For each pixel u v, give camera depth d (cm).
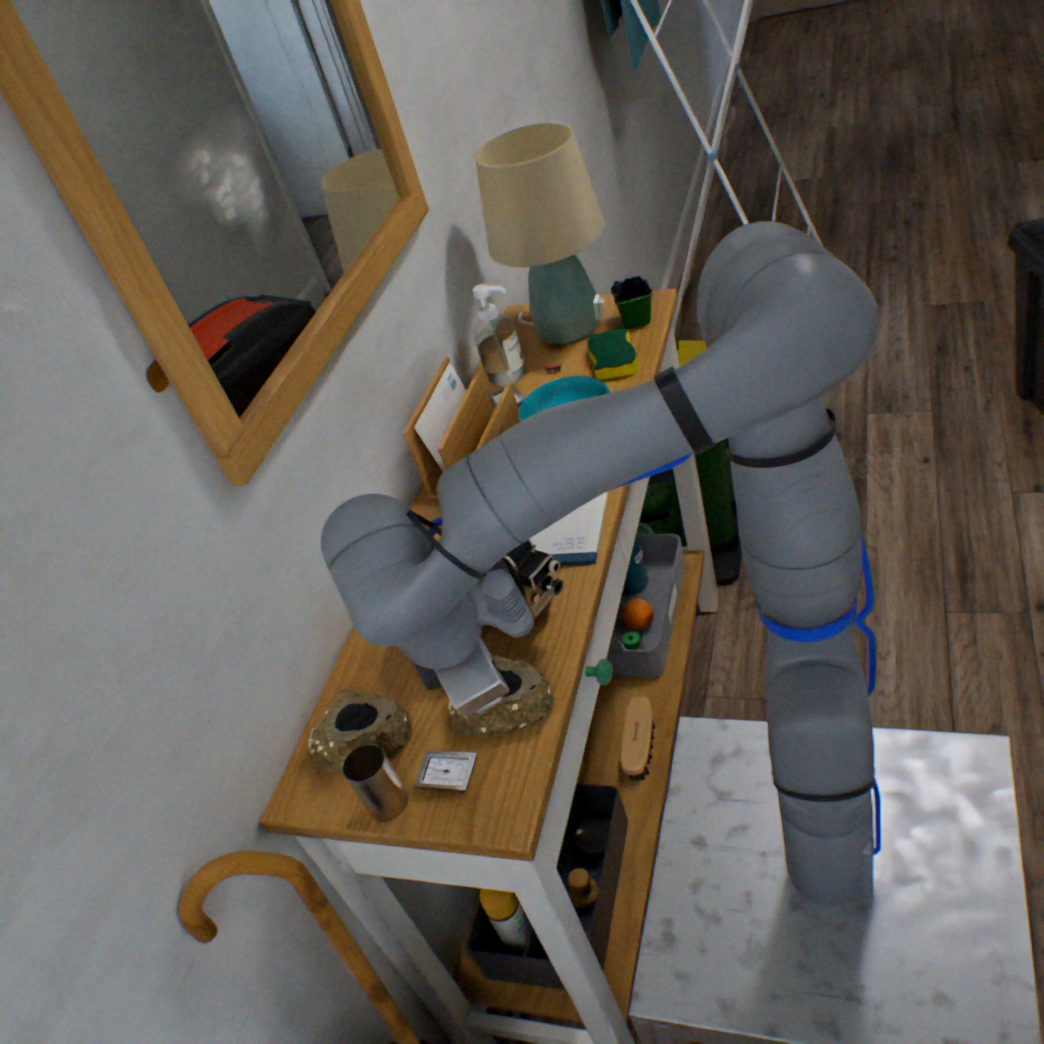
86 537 86.3
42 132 79.3
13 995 78.7
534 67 200.0
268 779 111.6
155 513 94.5
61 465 83.7
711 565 214.5
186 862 98.4
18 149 79.7
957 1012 94.5
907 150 363.3
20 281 79.8
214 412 99.3
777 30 493.9
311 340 116.5
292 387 112.5
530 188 146.0
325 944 122.8
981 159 344.3
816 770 87.8
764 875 109.3
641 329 165.1
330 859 115.2
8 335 78.7
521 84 192.6
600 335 161.8
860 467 244.5
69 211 84.7
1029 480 227.3
